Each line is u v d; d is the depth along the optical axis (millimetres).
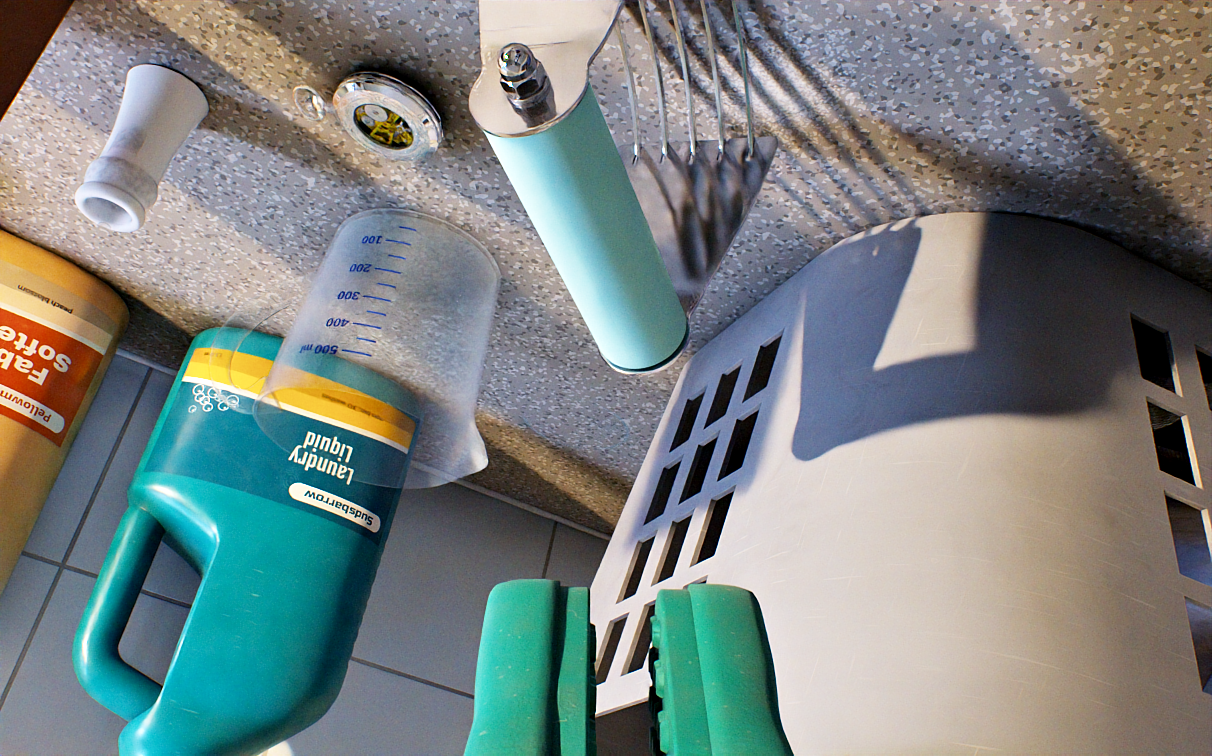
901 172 477
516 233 566
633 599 513
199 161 565
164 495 645
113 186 482
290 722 631
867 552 385
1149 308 471
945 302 452
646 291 354
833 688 356
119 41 501
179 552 684
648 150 451
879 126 457
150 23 488
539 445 763
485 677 115
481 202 550
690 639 121
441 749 768
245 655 617
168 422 669
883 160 473
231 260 639
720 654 117
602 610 542
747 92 430
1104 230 483
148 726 600
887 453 411
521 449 774
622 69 458
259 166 559
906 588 370
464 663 796
